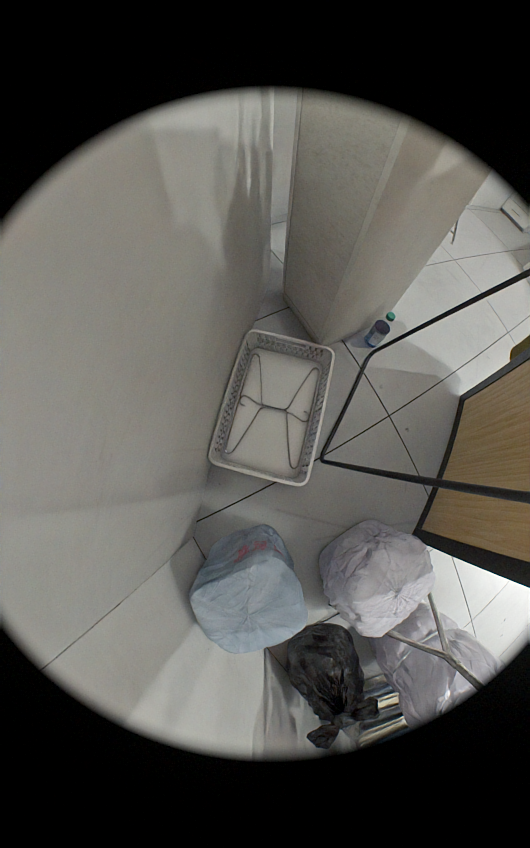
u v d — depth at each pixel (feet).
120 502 0.974
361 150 0.746
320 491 2.683
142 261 0.688
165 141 0.433
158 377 1.112
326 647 1.898
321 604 2.419
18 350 0.354
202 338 1.528
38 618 0.414
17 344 0.346
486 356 3.094
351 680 1.553
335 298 1.980
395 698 1.606
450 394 2.937
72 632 0.571
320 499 2.666
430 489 2.691
